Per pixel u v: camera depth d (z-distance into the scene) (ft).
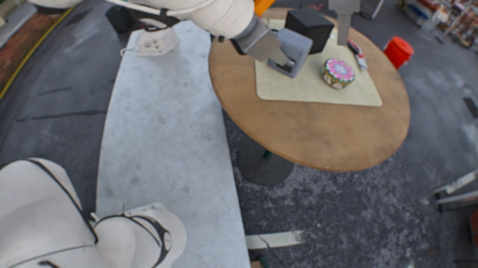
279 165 4.317
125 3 0.552
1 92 6.020
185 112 1.884
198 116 1.858
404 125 1.179
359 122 1.199
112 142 1.702
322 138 1.139
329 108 1.262
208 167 1.588
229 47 1.609
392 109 1.263
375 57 1.623
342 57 1.562
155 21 0.732
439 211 3.196
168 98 1.981
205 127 1.793
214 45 1.627
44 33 8.955
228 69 1.457
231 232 1.305
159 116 1.861
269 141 1.135
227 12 0.678
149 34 2.162
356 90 1.345
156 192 1.463
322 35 1.358
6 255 0.171
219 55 1.550
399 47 5.109
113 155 1.628
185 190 1.480
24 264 0.194
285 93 1.316
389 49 5.623
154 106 1.928
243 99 1.301
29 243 0.229
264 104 1.279
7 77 6.376
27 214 0.245
